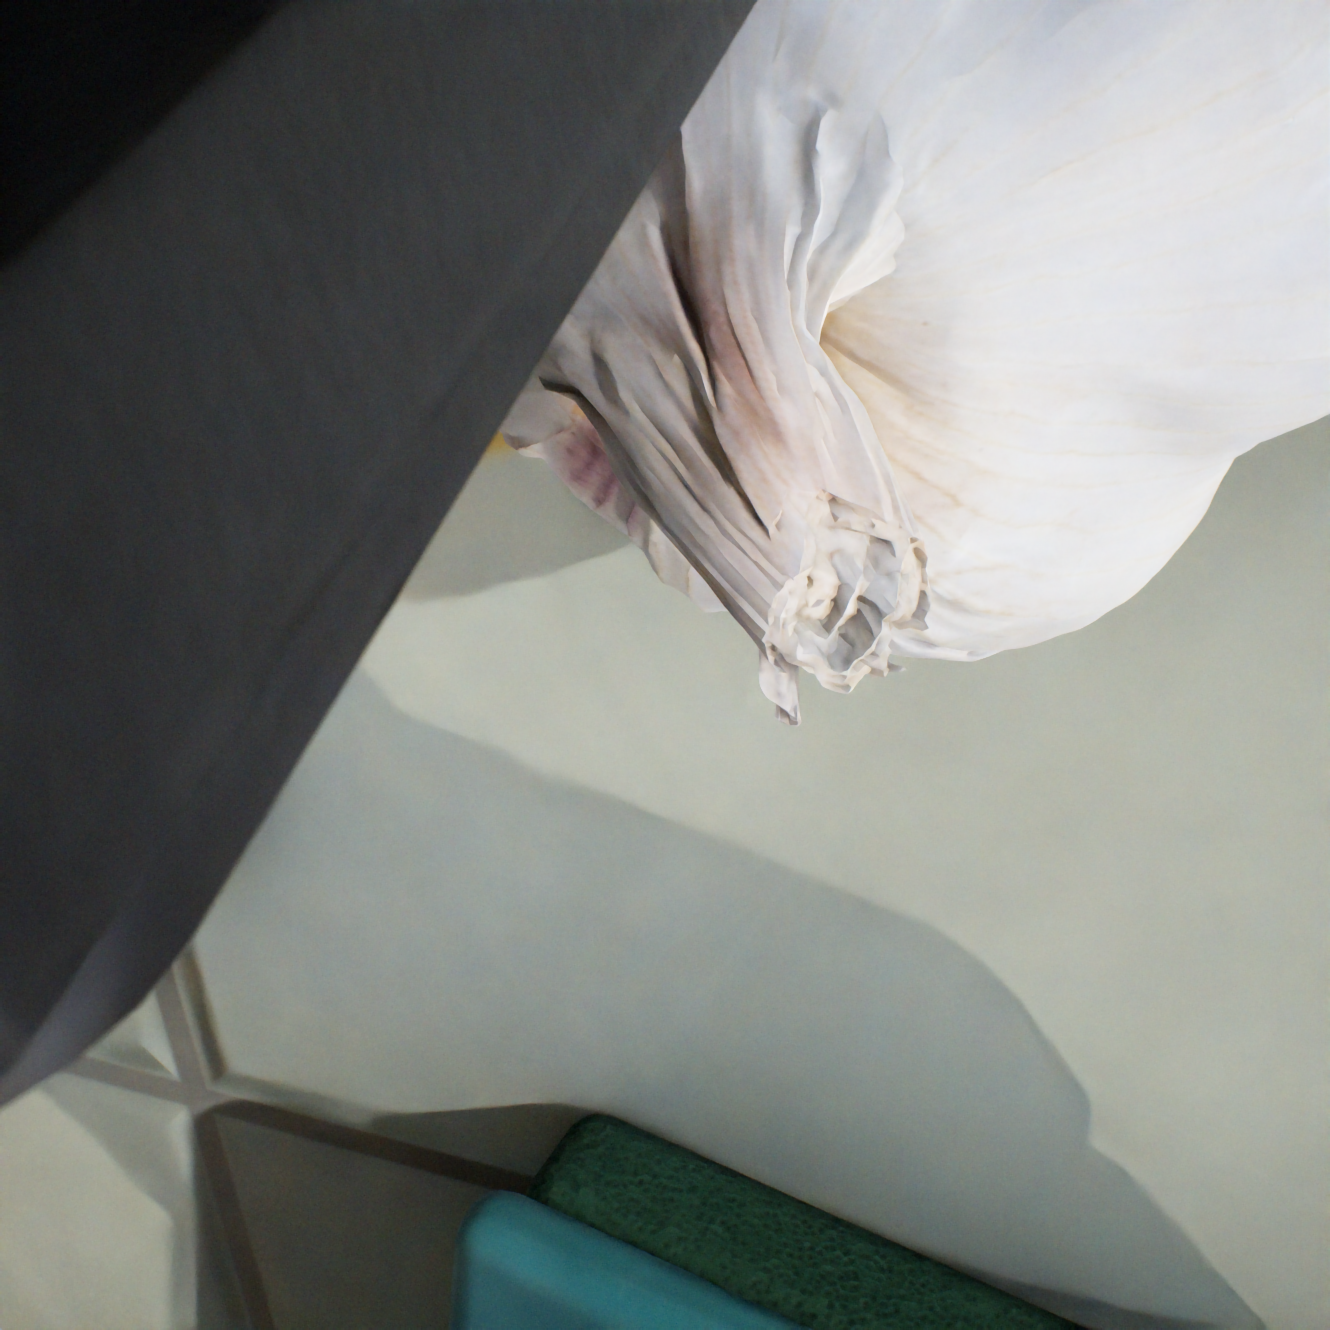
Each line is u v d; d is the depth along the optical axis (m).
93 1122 0.227
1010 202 0.092
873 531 0.093
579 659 0.169
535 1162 0.200
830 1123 0.182
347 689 0.181
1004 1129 0.174
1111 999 0.163
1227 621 0.144
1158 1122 0.167
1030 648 0.151
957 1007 0.170
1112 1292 0.177
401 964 0.195
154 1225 0.232
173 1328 0.240
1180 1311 0.175
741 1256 0.180
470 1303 0.181
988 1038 0.170
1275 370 0.099
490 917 0.187
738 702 0.164
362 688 0.180
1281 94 0.092
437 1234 0.212
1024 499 0.102
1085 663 0.150
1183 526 0.113
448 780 0.181
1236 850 0.152
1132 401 0.099
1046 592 0.108
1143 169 0.092
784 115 0.092
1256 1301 0.171
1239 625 0.143
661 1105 0.189
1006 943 0.165
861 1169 0.183
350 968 0.198
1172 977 0.160
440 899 0.188
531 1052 0.193
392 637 0.176
